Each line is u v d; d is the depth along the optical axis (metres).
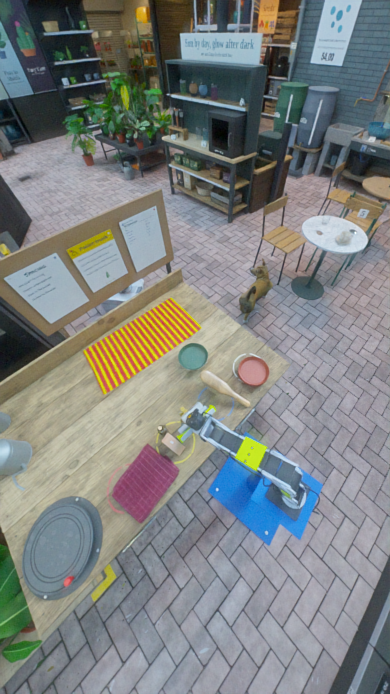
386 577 1.210
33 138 5.941
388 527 1.373
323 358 2.077
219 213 3.554
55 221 3.525
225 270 2.775
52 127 6.077
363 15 2.966
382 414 1.782
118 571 1.277
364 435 1.692
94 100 6.062
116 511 0.832
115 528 0.803
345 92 3.602
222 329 1.312
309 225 2.041
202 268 2.801
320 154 4.250
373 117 3.535
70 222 3.495
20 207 3.285
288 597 1.208
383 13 2.838
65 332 2.180
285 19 5.245
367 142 3.356
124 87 3.777
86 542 0.754
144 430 1.003
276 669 1.059
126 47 9.247
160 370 1.170
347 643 1.103
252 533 1.376
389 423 1.737
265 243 3.086
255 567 1.284
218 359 1.202
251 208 3.464
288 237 2.390
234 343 1.257
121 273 1.148
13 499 0.851
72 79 5.538
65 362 1.199
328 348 2.136
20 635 1.038
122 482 0.869
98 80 5.875
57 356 1.148
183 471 0.910
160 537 1.369
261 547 1.336
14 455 0.856
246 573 1.269
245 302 2.122
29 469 0.911
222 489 1.505
